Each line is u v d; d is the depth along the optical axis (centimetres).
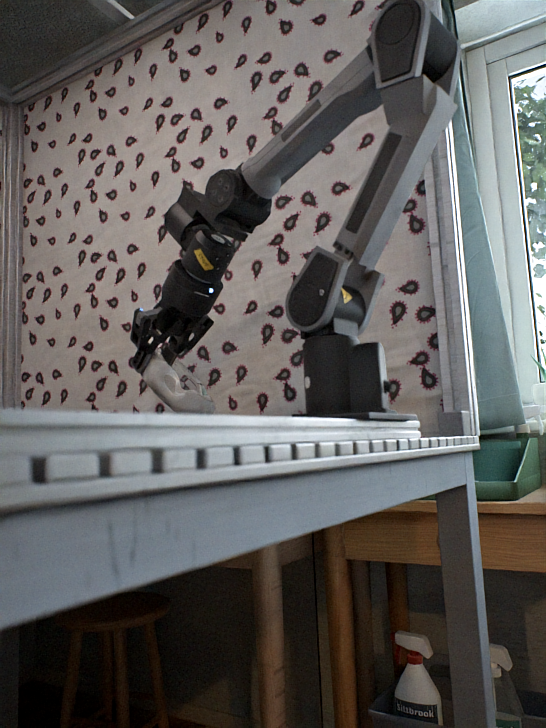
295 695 172.6
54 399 143.6
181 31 131.7
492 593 146.6
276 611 121.4
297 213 111.2
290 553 129.6
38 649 233.6
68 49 217.7
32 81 153.4
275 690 118.4
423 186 98.5
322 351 62.6
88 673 217.9
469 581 83.7
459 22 169.7
